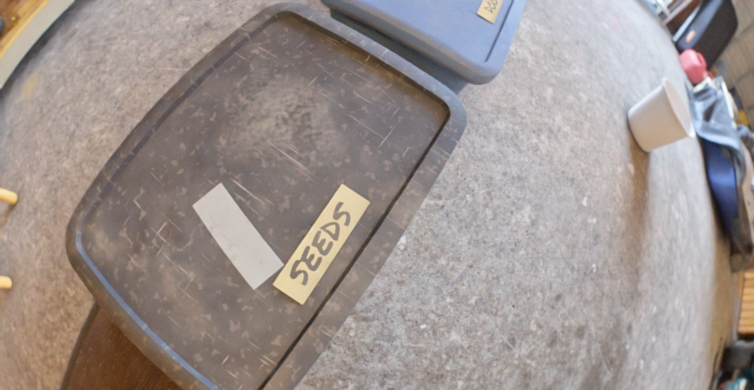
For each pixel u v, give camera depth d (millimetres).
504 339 598
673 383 600
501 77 827
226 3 766
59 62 625
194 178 339
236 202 339
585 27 1093
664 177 896
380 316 581
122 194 316
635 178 835
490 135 751
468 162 714
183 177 337
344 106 397
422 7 488
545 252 678
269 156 361
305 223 345
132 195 318
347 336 560
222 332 293
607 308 659
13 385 285
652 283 717
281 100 386
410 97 417
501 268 648
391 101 410
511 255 661
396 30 458
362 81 413
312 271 328
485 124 759
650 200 825
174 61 682
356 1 456
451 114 410
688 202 912
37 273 449
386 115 402
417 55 521
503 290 633
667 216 831
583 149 809
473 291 623
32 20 433
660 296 710
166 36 703
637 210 791
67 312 448
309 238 338
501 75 829
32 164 522
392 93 415
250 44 408
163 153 341
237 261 320
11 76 569
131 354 459
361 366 544
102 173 310
